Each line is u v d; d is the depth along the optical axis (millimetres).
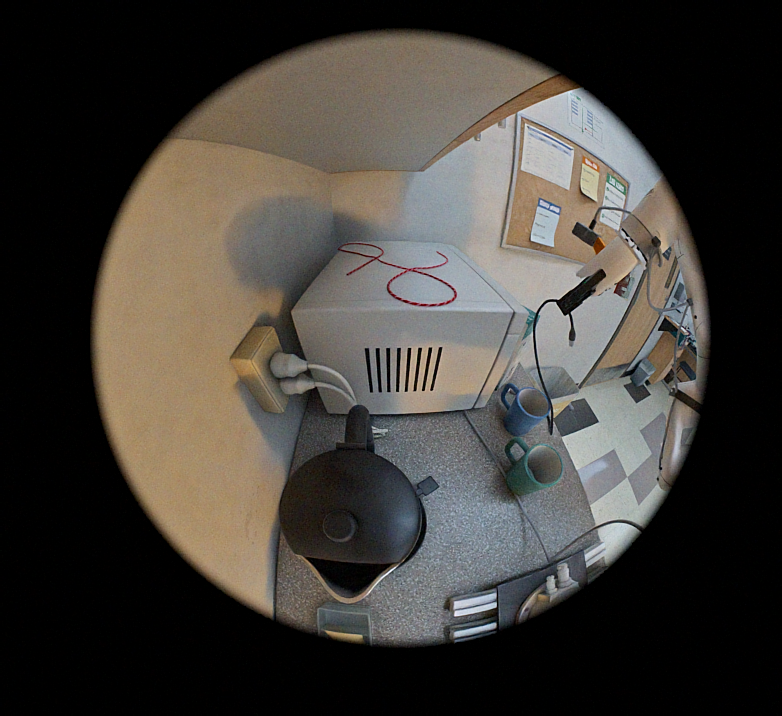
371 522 112
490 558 189
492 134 468
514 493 278
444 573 178
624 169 406
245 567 106
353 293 297
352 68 55
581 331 1084
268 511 214
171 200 83
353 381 347
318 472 142
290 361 250
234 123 81
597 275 202
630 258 147
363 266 401
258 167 200
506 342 312
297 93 72
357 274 363
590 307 963
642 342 1249
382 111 130
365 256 461
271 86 52
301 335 281
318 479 136
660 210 81
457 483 311
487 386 382
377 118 148
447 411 443
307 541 94
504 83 56
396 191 619
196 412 138
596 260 193
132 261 61
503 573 161
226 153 126
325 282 333
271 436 285
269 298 306
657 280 790
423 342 302
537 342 1113
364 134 200
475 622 89
